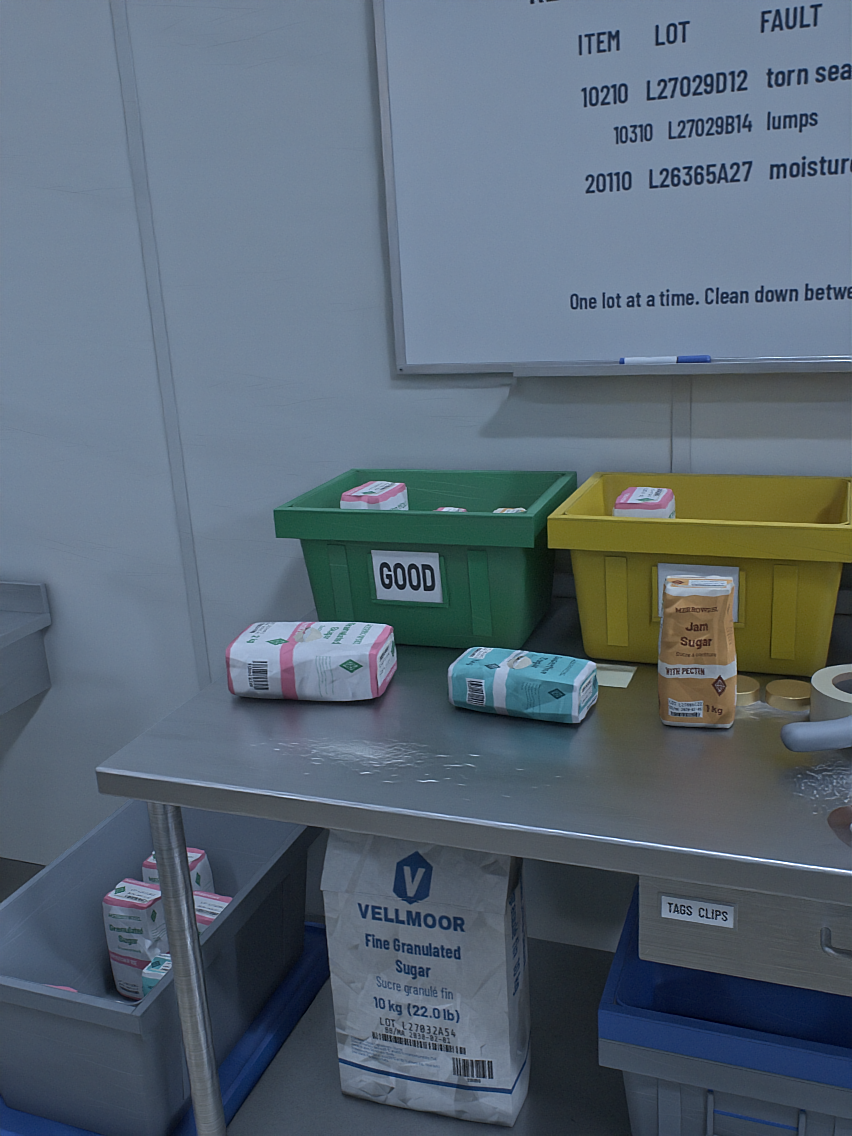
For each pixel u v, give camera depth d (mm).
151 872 2010
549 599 1705
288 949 1984
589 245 1600
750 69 1457
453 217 1659
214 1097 1436
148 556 2082
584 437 1707
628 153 1543
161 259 1881
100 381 2002
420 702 1392
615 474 1663
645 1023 1344
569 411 1703
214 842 2103
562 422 1712
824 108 1439
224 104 1755
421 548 1523
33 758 2357
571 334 1648
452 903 1430
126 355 1965
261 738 1314
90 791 2325
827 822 1053
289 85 1708
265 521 1964
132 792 1252
